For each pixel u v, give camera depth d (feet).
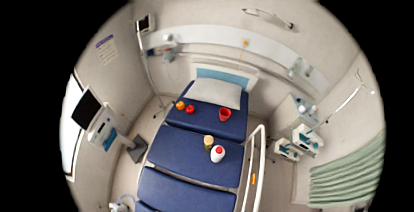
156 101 5.661
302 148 2.071
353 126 1.179
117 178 2.829
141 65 3.376
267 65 3.108
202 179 2.145
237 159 2.501
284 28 1.353
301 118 3.123
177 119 2.760
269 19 1.252
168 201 1.711
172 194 1.821
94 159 1.408
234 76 3.525
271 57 2.574
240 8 1.107
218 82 3.141
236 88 3.232
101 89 1.365
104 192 1.591
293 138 2.120
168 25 1.662
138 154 3.541
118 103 2.855
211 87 2.978
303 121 3.256
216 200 1.946
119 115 3.165
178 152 2.330
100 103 1.023
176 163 2.194
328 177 1.935
